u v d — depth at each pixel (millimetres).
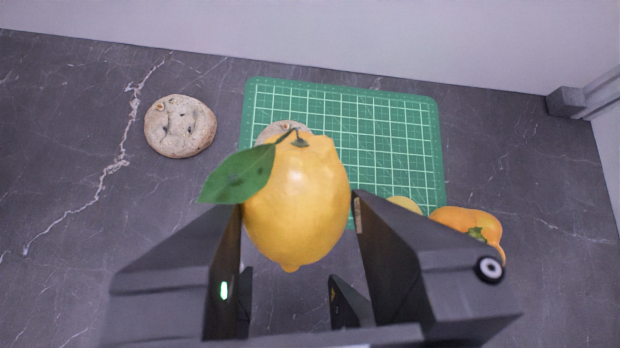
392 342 86
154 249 112
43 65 488
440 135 555
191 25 480
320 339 86
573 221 544
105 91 491
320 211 164
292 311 439
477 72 559
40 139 456
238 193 161
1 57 482
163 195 458
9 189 431
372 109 548
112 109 484
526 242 520
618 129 564
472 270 104
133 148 472
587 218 550
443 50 513
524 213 535
